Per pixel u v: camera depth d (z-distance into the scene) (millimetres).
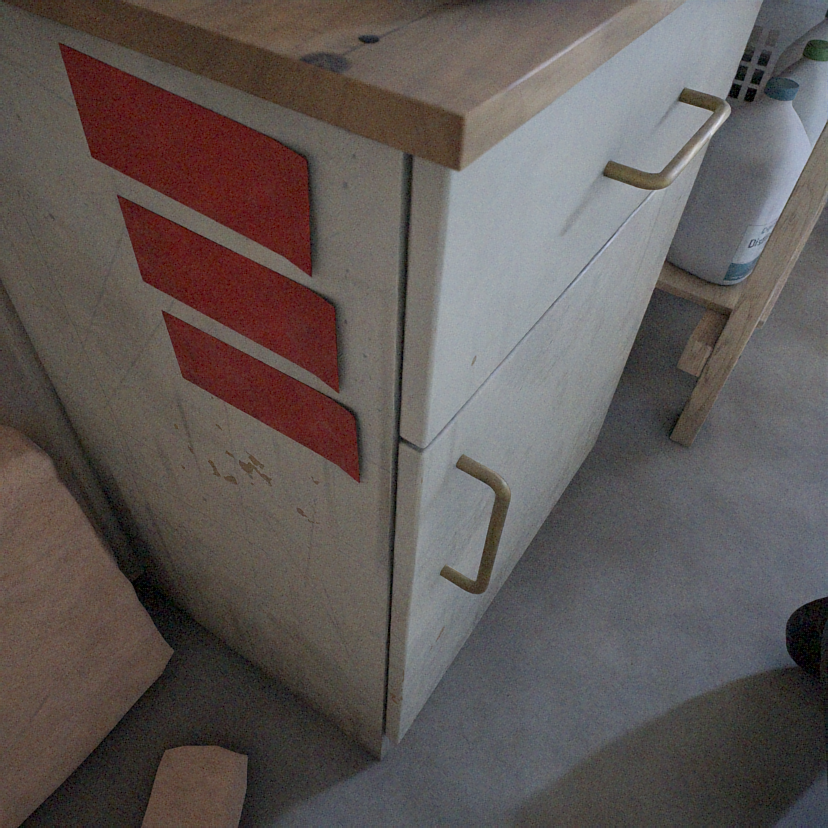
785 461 1177
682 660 930
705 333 1064
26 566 648
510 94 238
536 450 658
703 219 1073
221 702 865
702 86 554
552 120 315
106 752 820
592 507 1093
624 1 303
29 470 618
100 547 722
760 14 1393
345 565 524
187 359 464
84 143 376
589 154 384
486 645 931
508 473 594
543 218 366
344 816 786
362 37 257
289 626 703
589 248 480
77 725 775
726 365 1047
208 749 773
